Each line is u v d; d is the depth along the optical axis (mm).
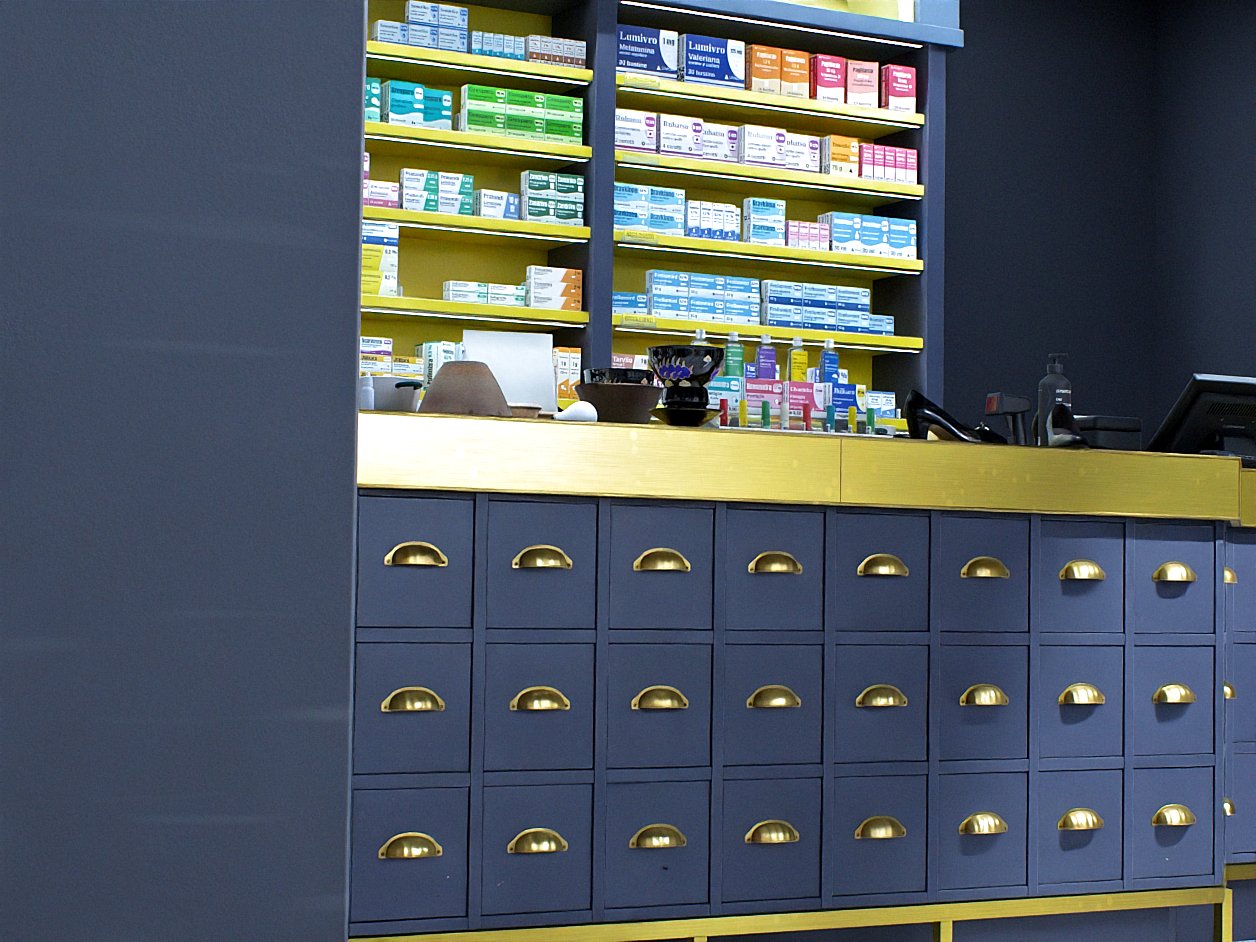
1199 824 4834
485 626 4089
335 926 704
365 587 3990
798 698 4386
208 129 695
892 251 7088
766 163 6889
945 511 4559
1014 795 4614
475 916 4057
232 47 700
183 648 685
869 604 4471
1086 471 4687
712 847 4284
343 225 714
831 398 4638
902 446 4479
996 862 4587
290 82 708
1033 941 4753
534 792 4124
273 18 706
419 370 6343
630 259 6956
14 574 663
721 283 6800
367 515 3997
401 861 4001
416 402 4289
